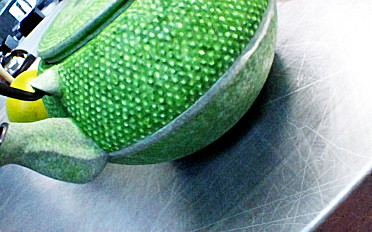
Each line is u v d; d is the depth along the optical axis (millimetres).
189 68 157
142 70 157
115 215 236
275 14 188
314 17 239
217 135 194
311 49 221
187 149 189
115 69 159
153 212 215
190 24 156
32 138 157
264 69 187
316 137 177
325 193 154
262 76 189
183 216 199
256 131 206
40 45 198
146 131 167
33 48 834
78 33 165
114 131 169
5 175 417
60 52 174
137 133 167
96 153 177
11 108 341
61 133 168
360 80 181
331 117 179
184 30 156
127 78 158
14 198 357
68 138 170
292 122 193
